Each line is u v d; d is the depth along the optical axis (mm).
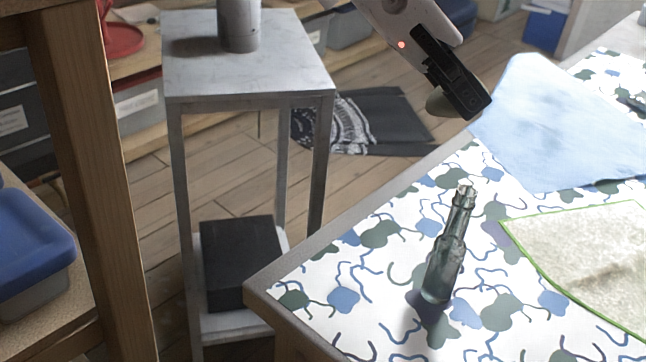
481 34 3668
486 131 997
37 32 407
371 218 787
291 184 2249
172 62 1123
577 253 759
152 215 2039
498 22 3866
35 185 1574
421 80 3072
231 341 1508
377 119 2674
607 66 1268
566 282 708
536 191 866
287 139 1623
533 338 643
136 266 584
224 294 1491
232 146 2428
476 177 885
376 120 2665
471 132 991
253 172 2292
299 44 1239
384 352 611
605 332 658
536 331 651
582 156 938
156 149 2334
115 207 524
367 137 2536
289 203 2155
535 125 992
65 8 400
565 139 993
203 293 1582
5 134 1486
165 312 1702
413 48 473
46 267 585
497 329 649
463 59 3335
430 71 498
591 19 3204
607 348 640
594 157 955
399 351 614
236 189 2197
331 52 3091
